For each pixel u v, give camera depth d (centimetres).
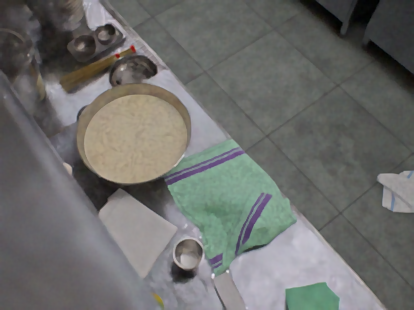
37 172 19.5
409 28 207.6
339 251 194.9
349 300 103.7
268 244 110.3
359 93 234.9
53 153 58.2
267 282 105.9
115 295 17.0
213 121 137.7
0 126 20.7
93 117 122.0
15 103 62.0
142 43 252.9
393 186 204.7
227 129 225.3
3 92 21.9
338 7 232.9
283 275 106.7
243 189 113.5
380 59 245.6
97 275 17.4
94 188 118.2
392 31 217.2
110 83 158.3
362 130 224.0
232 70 243.2
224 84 238.8
